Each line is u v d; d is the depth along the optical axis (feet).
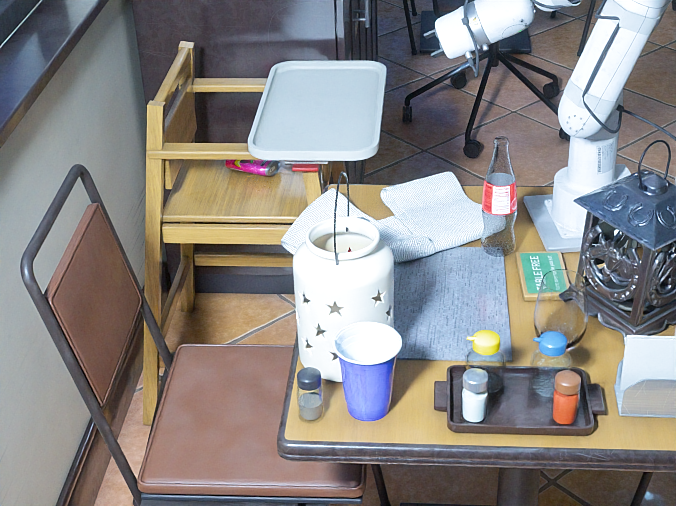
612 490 7.960
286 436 5.045
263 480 6.001
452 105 13.515
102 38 8.282
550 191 6.860
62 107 7.412
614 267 5.450
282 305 10.057
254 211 7.958
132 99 9.135
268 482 5.993
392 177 12.026
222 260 9.636
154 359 8.428
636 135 12.676
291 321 9.844
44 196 7.093
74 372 5.705
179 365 6.872
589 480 8.053
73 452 7.741
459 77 13.834
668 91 13.655
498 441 4.968
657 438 4.948
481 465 4.962
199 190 8.249
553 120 13.075
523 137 12.727
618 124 5.885
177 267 10.096
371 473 8.193
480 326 5.684
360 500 5.997
